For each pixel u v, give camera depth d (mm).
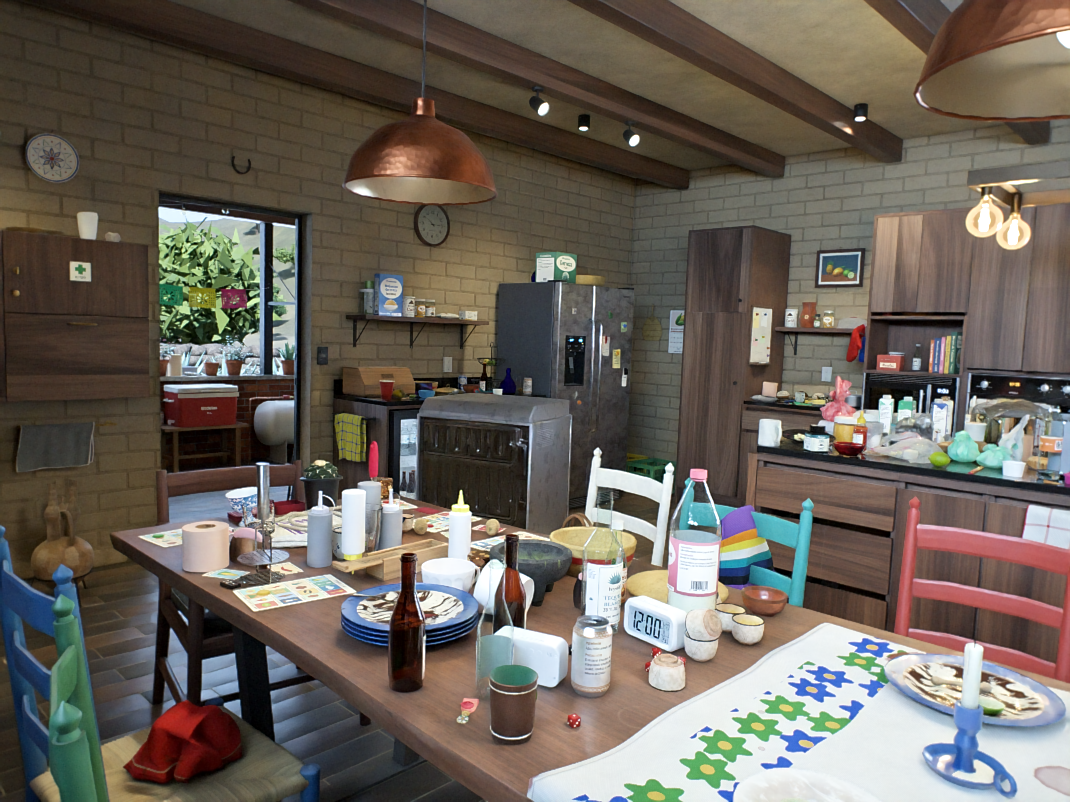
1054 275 4443
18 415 3905
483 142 5956
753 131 5589
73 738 778
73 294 3770
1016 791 1006
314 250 5005
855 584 3022
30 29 3799
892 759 1114
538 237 6477
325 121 4981
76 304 3783
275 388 8025
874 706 1277
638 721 1200
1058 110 1119
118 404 4238
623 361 6307
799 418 5643
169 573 1862
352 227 5192
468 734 1143
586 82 4492
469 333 6026
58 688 956
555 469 4566
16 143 3798
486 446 4353
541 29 3873
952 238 4886
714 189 6763
